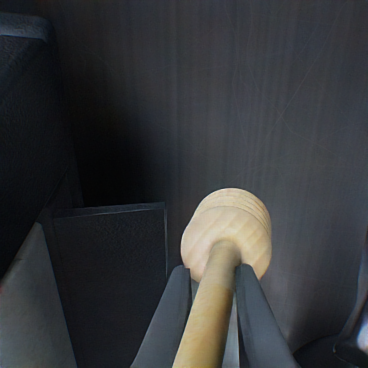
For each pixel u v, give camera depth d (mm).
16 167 182
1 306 193
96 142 234
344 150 214
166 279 248
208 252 145
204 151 227
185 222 256
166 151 230
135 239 228
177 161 233
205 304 102
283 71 196
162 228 226
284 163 223
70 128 220
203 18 189
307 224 243
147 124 223
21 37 183
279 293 277
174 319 105
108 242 227
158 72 206
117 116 223
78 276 239
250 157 224
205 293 107
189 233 145
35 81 183
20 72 175
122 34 198
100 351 279
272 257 261
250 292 111
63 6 195
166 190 245
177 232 261
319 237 247
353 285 264
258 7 183
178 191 244
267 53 193
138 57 203
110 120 225
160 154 232
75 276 239
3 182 176
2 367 212
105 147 235
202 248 145
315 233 246
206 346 86
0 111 167
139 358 96
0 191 176
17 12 200
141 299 255
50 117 198
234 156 225
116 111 221
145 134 226
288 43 189
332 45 187
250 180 232
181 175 237
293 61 193
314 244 250
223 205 150
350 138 210
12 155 178
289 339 302
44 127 195
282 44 190
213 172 233
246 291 111
